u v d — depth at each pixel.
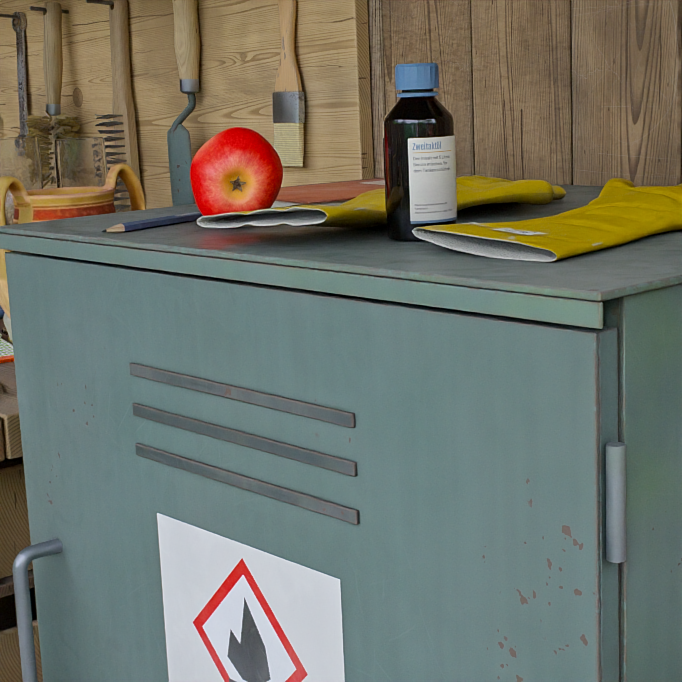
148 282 0.952
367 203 0.977
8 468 1.303
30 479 1.132
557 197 1.089
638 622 0.713
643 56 1.187
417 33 1.385
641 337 0.686
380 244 0.875
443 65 1.365
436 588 0.779
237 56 1.575
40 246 1.050
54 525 1.113
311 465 0.848
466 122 1.354
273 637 0.907
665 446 0.711
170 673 1.013
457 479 0.752
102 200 1.306
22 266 1.084
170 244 0.925
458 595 0.767
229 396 0.897
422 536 0.781
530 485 0.712
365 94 1.440
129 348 0.985
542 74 1.273
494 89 1.320
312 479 0.849
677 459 0.720
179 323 0.932
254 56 1.552
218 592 0.947
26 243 1.065
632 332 0.681
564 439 0.690
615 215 0.869
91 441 1.047
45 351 1.078
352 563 0.833
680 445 0.721
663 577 0.724
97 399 1.030
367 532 0.817
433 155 0.868
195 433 0.938
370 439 0.802
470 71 1.341
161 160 1.722
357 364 0.800
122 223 1.011
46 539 1.128
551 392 0.691
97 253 0.989
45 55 1.814
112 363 1.005
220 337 0.898
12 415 1.185
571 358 0.678
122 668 1.067
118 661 1.070
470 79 1.343
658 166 1.194
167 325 0.943
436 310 0.747
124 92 1.727
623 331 0.677
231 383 0.897
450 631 0.776
